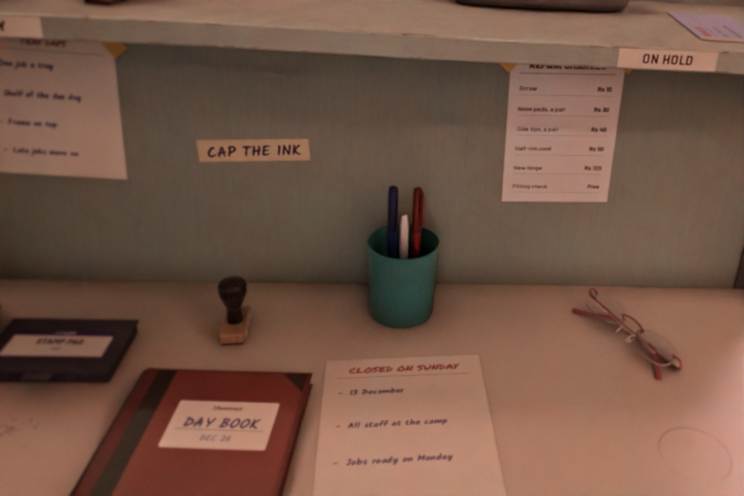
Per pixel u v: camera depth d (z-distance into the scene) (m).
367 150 0.734
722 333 0.766
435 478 0.558
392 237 0.724
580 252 0.812
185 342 0.684
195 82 0.687
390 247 0.729
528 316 0.764
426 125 0.728
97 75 0.674
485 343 0.716
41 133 0.693
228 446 0.554
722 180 0.789
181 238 0.756
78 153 0.705
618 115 0.743
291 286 0.783
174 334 0.694
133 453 0.539
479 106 0.725
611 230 0.804
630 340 0.741
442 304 0.772
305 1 0.565
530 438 0.605
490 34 0.513
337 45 0.492
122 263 0.762
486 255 0.802
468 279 0.813
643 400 0.659
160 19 0.475
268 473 0.533
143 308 0.728
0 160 0.700
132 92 0.685
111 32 0.474
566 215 0.790
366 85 0.704
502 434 0.606
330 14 0.529
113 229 0.744
